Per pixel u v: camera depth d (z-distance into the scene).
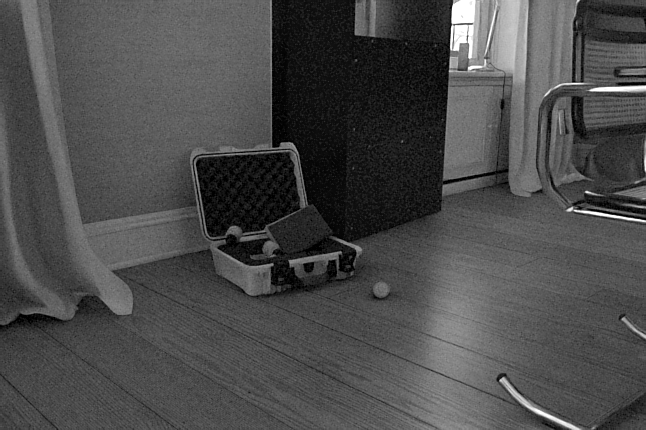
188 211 2.318
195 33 2.229
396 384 1.394
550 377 1.438
